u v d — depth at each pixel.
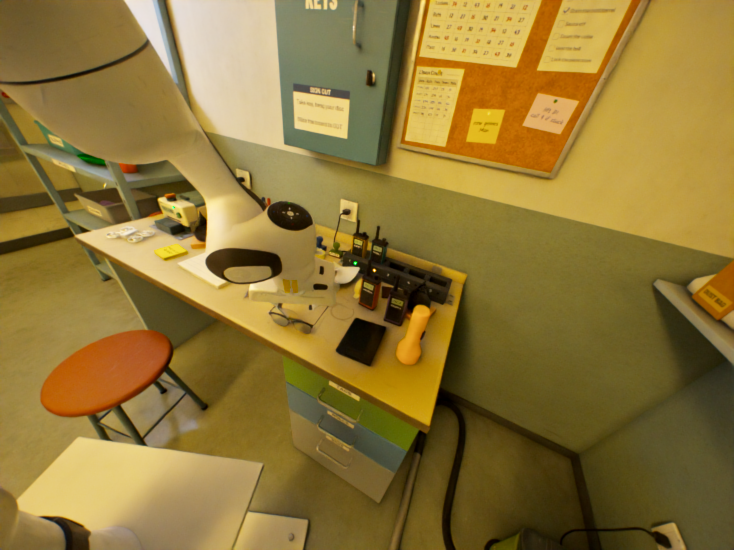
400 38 0.674
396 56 0.688
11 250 1.893
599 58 0.564
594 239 0.742
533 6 0.569
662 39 0.524
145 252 0.878
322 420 0.767
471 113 0.714
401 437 0.608
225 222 0.383
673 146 0.589
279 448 1.074
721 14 0.482
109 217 1.425
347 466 0.785
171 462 0.419
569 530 0.976
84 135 0.194
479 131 0.724
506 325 1.005
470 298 1.016
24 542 0.208
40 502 0.362
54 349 1.307
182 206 0.966
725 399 0.715
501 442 1.217
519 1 0.575
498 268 0.907
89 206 1.457
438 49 0.677
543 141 0.675
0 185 1.757
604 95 0.597
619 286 0.772
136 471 0.404
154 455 0.424
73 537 0.255
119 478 0.394
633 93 0.576
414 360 0.623
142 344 0.905
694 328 0.741
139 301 1.148
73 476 0.389
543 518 0.996
